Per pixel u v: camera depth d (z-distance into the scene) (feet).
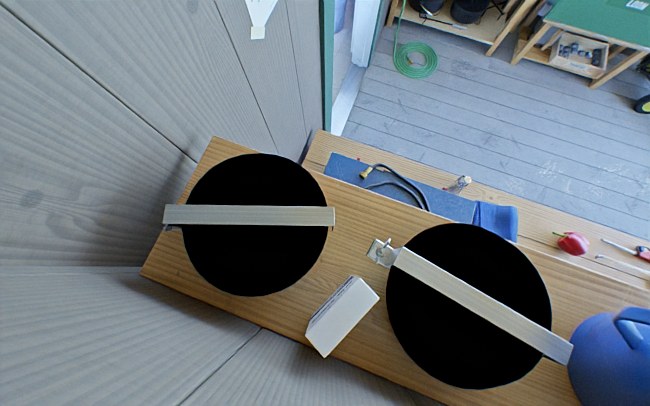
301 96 2.729
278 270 0.908
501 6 7.053
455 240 0.933
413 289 0.892
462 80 6.939
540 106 6.743
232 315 1.090
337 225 1.183
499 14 6.986
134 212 1.138
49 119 0.730
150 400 0.454
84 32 0.737
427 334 0.857
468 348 0.847
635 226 5.971
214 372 0.633
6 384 0.378
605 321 1.023
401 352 1.055
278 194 0.975
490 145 6.473
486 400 1.013
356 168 3.092
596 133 6.551
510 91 6.854
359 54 6.653
